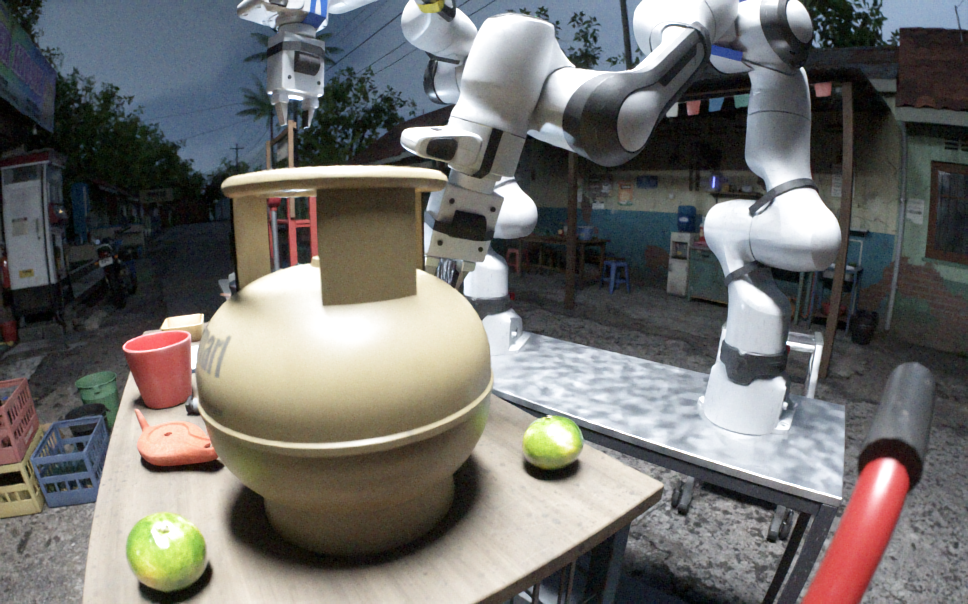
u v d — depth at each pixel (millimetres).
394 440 281
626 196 6995
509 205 990
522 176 8981
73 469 1613
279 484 277
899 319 3890
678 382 906
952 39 3373
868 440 150
